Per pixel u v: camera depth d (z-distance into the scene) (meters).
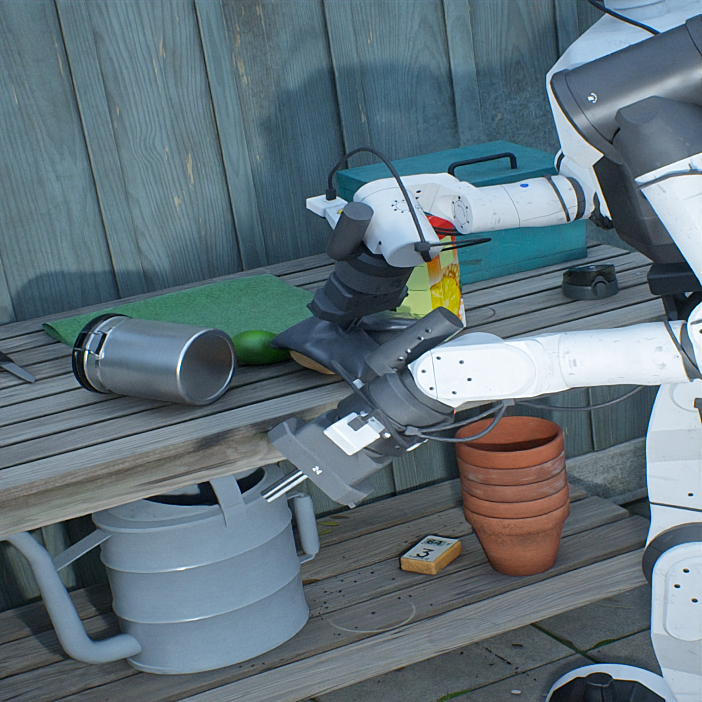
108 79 2.672
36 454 2.188
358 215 2.077
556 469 2.678
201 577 2.506
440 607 2.698
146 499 2.644
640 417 3.426
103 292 2.790
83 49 2.628
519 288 2.652
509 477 2.652
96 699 2.521
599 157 1.814
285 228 2.906
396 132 2.942
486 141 3.034
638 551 2.816
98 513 2.517
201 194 2.812
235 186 2.826
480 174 2.669
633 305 2.535
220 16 2.713
